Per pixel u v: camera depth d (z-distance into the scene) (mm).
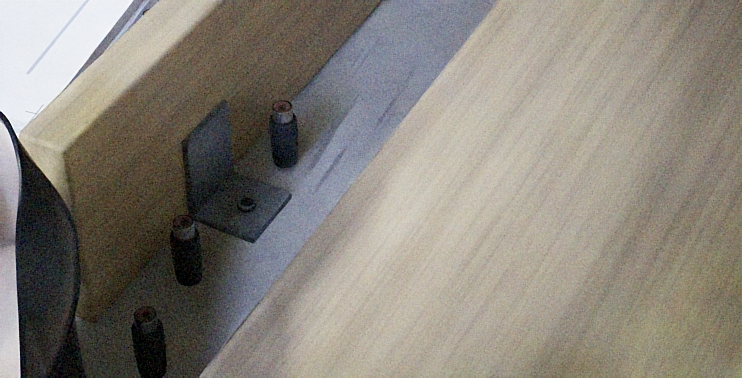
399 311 569
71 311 506
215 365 555
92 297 584
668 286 569
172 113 599
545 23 702
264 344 561
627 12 704
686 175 615
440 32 722
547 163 627
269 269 608
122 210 586
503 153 634
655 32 690
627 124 642
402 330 561
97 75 575
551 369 542
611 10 706
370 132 669
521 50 687
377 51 714
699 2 706
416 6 740
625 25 696
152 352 557
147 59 581
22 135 552
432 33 722
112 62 581
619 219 598
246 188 642
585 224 598
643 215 599
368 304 573
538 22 703
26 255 494
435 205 612
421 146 641
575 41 689
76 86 571
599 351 547
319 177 648
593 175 619
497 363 546
